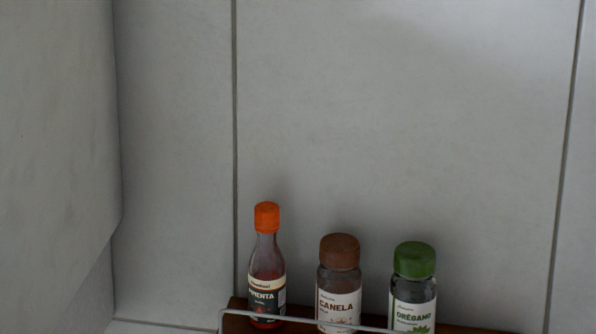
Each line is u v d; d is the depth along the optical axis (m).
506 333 1.136
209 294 1.204
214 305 1.208
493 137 1.063
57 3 0.955
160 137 1.143
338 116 1.090
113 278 1.224
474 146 1.071
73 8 0.993
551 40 1.015
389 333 1.088
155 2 1.087
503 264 1.112
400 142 1.086
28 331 0.954
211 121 1.123
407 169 1.095
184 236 1.183
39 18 0.919
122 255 1.209
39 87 0.931
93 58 1.054
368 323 1.151
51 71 0.954
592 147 1.046
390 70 1.060
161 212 1.178
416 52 1.047
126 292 1.227
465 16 1.024
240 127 1.118
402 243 1.098
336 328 1.115
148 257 1.203
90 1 1.033
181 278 1.204
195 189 1.158
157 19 1.093
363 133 1.091
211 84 1.108
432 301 1.091
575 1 0.997
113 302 1.229
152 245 1.196
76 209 1.043
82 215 1.060
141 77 1.122
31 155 0.926
